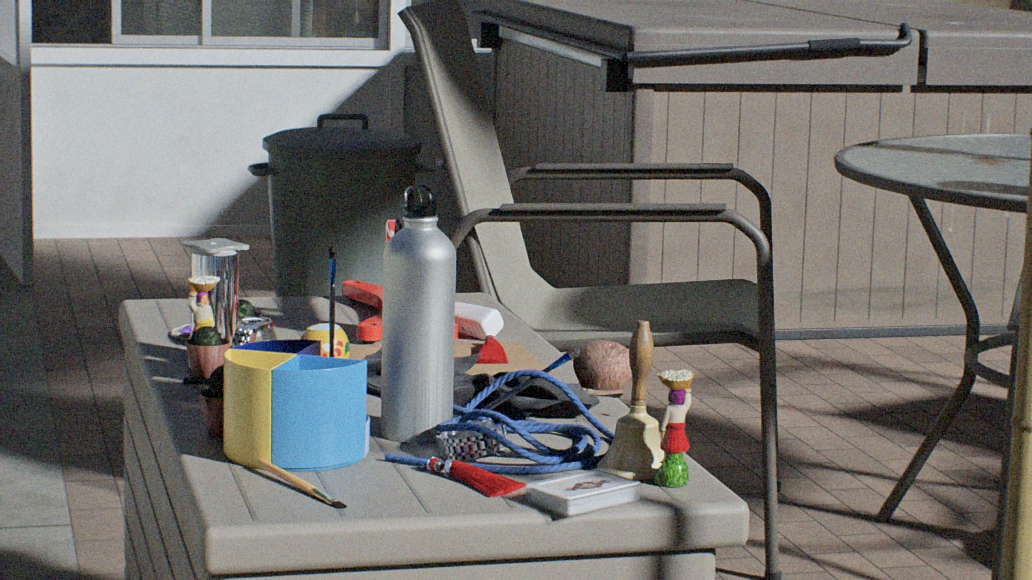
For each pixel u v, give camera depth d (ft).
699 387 17.285
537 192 21.691
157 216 23.692
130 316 9.880
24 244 20.406
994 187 11.657
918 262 19.409
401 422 7.776
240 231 23.896
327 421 7.357
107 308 19.710
